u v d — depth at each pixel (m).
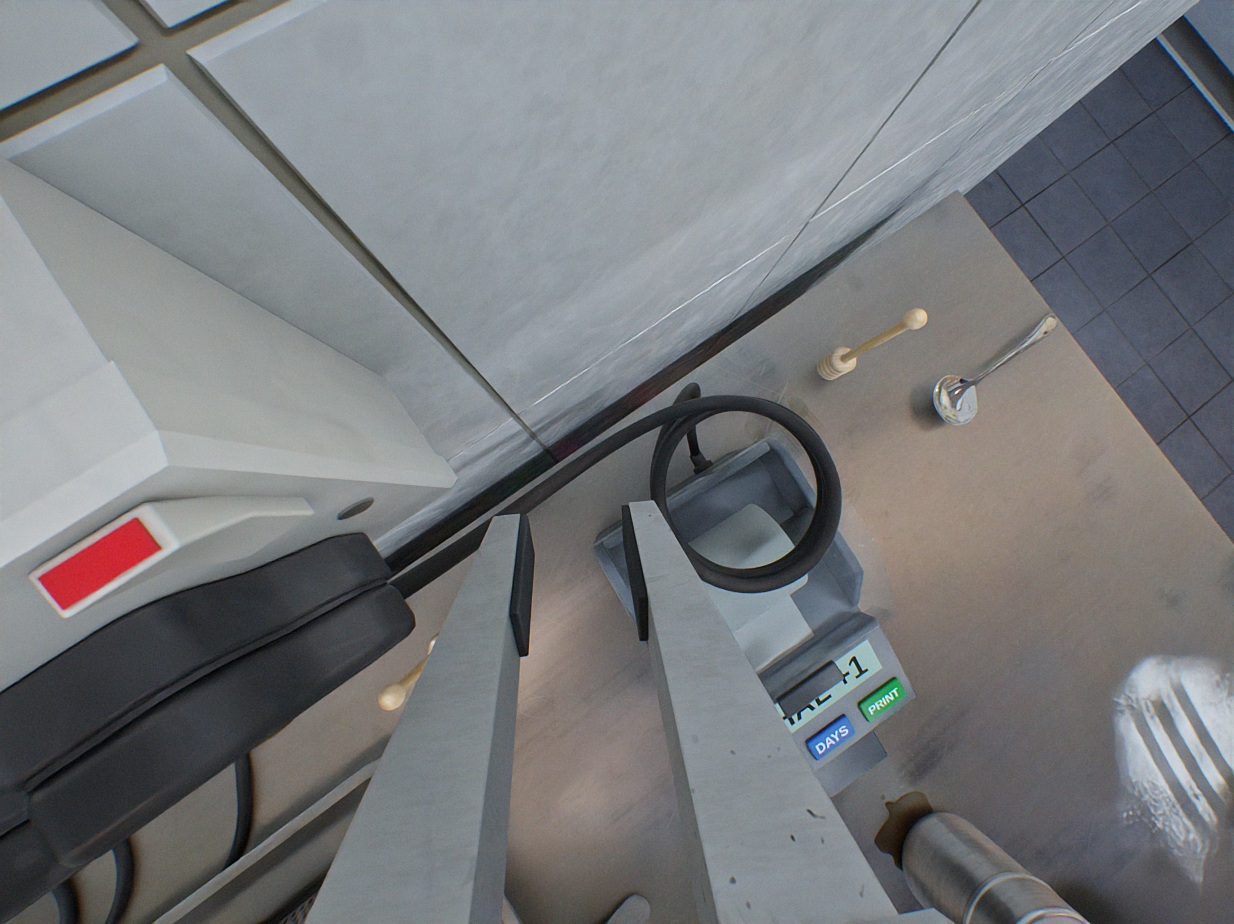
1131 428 0.402
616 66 0.081
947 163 0.393
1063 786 0.363
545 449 0.408
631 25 0.076
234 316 0.067
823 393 0.385
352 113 0.061
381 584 0.097
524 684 0.342
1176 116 1.513
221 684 0.064
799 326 0.390
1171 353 1.412
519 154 0.085
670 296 0.227
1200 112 1.522
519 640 0.100
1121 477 0.396
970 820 0.354
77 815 0.058
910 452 0.384
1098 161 1.471
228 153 0.056
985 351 0.400
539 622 0.347
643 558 0.106
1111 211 1.454
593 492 0.361
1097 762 0.367
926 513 0.379
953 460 0.386
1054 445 0.395
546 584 0.351
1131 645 0.380
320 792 0.324
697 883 0.067
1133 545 0.390
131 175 0.052
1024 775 0.361
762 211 0.200
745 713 0.075
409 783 0.067
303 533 0.079
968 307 0.403
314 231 0.073
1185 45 1.504
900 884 0.345
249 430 0.051
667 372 0.450
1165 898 0.359
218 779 0.320
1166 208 1.471
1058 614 0.378
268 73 0.052
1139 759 0.369
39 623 0.050
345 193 0.070
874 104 0.172
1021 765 0.362
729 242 0.210
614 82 0.084
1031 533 0.384
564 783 0.336
